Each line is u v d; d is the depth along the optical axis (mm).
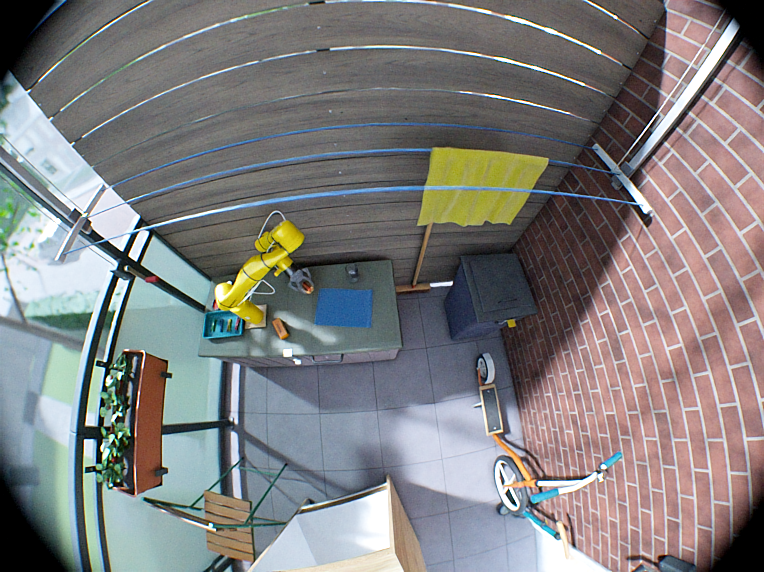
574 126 655
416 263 1533
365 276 1283
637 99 435
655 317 526
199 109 490
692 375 369
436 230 1231
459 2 344
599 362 779
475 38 427
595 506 616
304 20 361
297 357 1172
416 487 1200
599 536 524
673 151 380
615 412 656
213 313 1120
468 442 1337
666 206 451
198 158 637
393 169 847
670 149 387
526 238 1297
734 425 203
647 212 501
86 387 434
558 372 1050
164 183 676
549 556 867
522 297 1165
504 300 1119
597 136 658
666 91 327
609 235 711
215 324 1116
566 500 807
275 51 415
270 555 562
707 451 256
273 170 767
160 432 617
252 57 412
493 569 875
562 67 465
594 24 320
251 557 627
